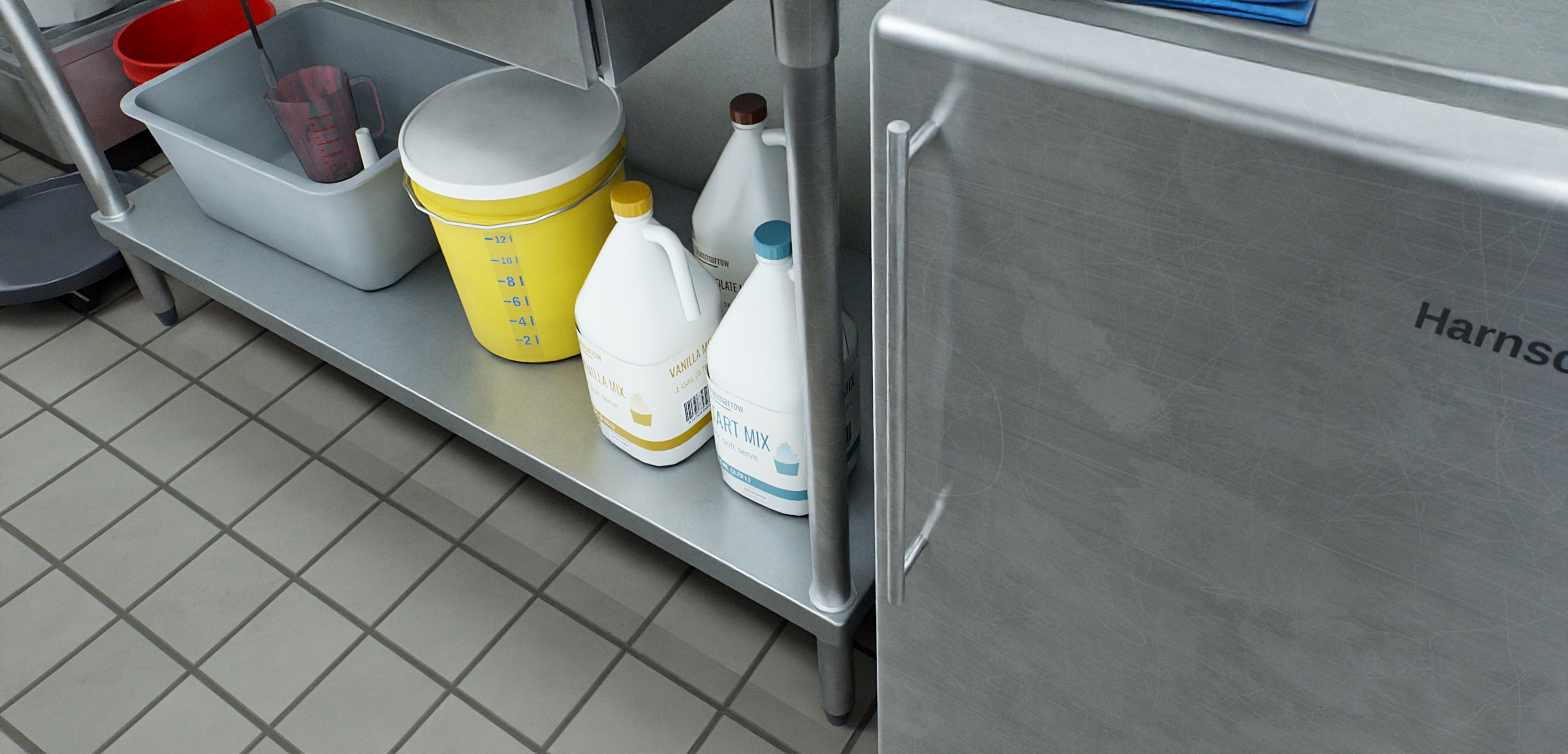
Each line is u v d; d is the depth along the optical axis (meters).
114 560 1.557
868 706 1.327
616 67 0.948
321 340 1.544
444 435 1.696
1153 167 0.546
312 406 1.759
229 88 1.798
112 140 2.237
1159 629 0.712
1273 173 0.514
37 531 1.604
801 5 0.779
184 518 1.605
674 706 1.341
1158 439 0.632
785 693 1.345
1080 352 0.631
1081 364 0.635
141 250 1.749
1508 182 0.463
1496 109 0.509
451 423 1.439
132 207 1.806
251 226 1.695
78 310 1.973
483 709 1.356
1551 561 0.537
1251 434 0.595
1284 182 0.513
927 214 0.642
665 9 0.981
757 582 1.208
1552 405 0.498
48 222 2.033
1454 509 0.551
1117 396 0.632
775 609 1.215
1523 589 0.553
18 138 2.257
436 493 1.612
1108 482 0.671
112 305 1.976
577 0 0.906
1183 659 0.713
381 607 1.472
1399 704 0.633
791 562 1.223
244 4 1.106
